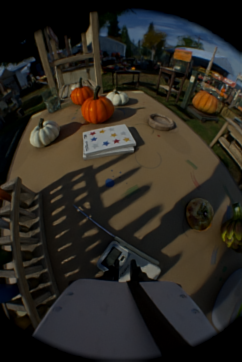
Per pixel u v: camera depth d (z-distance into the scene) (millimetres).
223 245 175
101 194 236
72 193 235
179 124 384
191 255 173
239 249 123
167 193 239
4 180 1081
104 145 273
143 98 509
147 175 260
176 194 238
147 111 422
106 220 210
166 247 185
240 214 148
